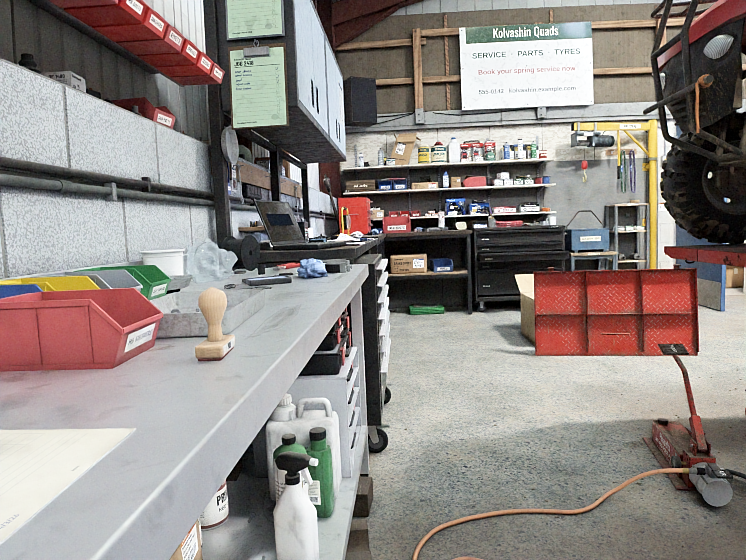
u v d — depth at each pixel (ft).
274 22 6.330
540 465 6.738
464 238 20.102
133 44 4.613
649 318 11.813
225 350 1.847
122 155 4.563
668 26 18.687
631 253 19.351
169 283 3.930
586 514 5.526
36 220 3.427
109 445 1.085
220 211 6.602
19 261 3.254
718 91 5.749
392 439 7.824
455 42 19.354
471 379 10.683
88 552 0.711
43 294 2.066
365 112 18.628
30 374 1.707
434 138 19.796
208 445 1.126
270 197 9.790
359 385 6.358
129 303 2.066
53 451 1.059
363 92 18.540
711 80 5.425
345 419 5.045
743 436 7.194
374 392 7.116
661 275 11.789
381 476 6.657
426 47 19.446
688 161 7.486
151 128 5.126
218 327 1.881
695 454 5.841
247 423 1.408
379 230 17.699
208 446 1.126
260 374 1.616
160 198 5.140
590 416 8.333
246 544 4.040
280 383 1.794
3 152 3.133
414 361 12.321
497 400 9.336
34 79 3.424
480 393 9.771
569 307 12.215
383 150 19.964
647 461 6.656
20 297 1.936
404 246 20.282
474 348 13.337
